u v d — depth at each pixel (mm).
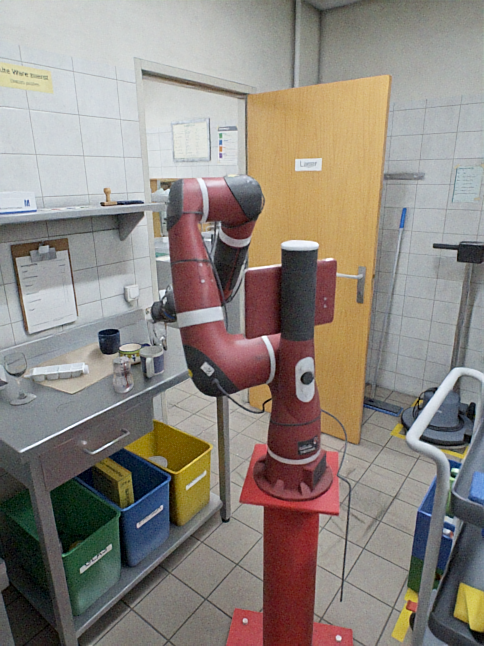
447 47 2543
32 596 1594
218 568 1839
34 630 1596
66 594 1375
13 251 1594
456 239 2784
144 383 1490
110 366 1619
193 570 1831
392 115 2818
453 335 2952
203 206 1001
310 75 2952
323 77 3020
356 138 2175
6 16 1443
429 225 2859
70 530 1839
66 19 1600
